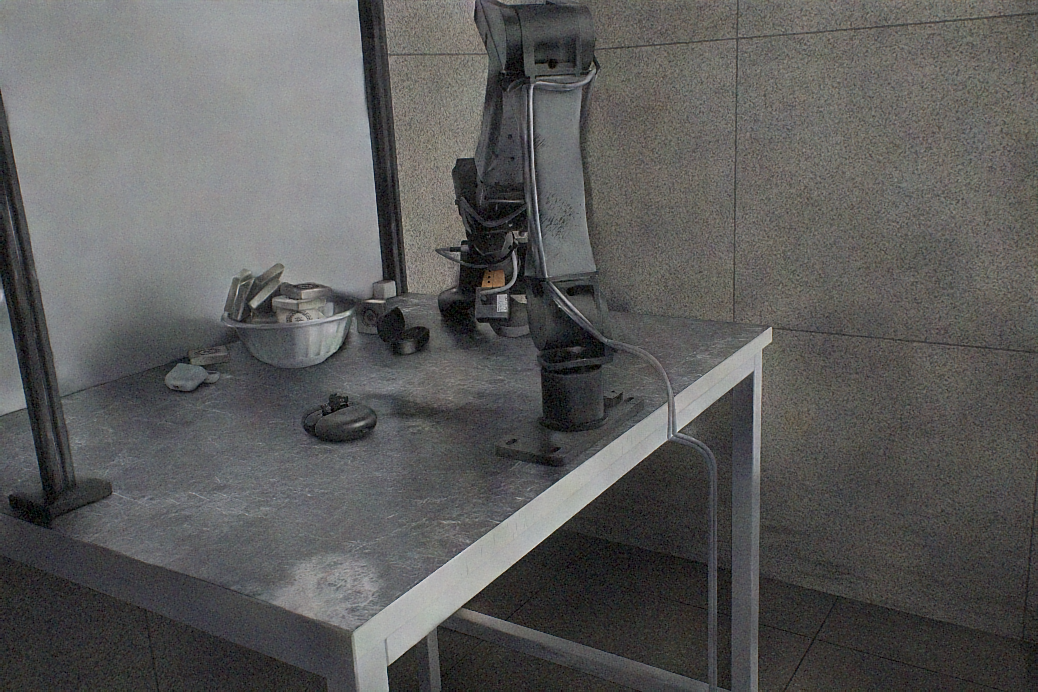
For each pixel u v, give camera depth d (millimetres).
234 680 1602
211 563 718
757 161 1978
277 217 1411
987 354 1831
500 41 884
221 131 1311
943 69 1752
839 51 1840
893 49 1789
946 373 1880
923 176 1814
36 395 809
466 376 1145
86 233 1158
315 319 1166
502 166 1058
